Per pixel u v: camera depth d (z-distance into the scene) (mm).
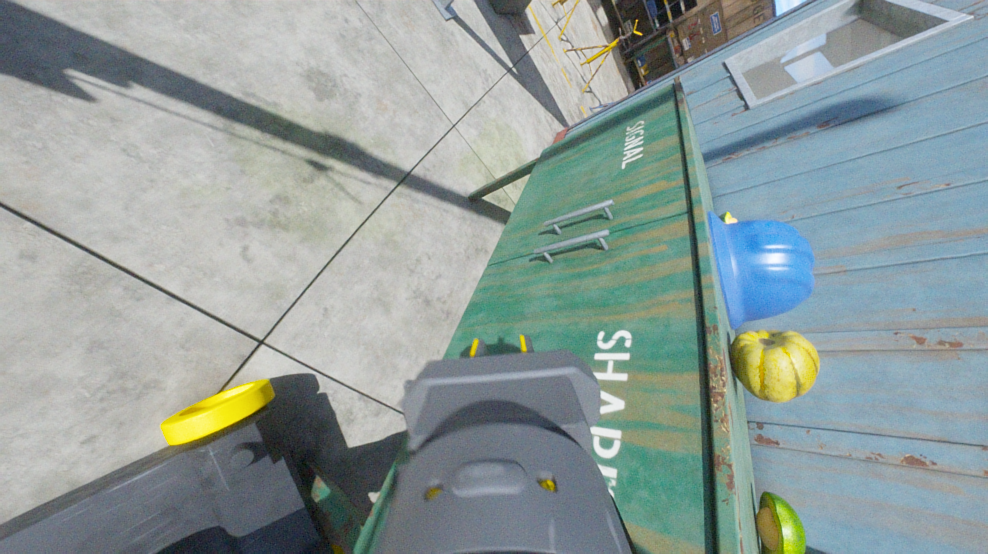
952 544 326
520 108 2045
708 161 1073
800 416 493
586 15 4035
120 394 551
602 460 317
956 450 363
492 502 72
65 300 515
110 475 486
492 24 1954
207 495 513
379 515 90
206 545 505
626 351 387
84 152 558
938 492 355
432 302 1217
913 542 344
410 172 1241
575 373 158
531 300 586
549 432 101
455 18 1642
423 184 1276
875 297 527
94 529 414
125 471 486
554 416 127
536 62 2396
